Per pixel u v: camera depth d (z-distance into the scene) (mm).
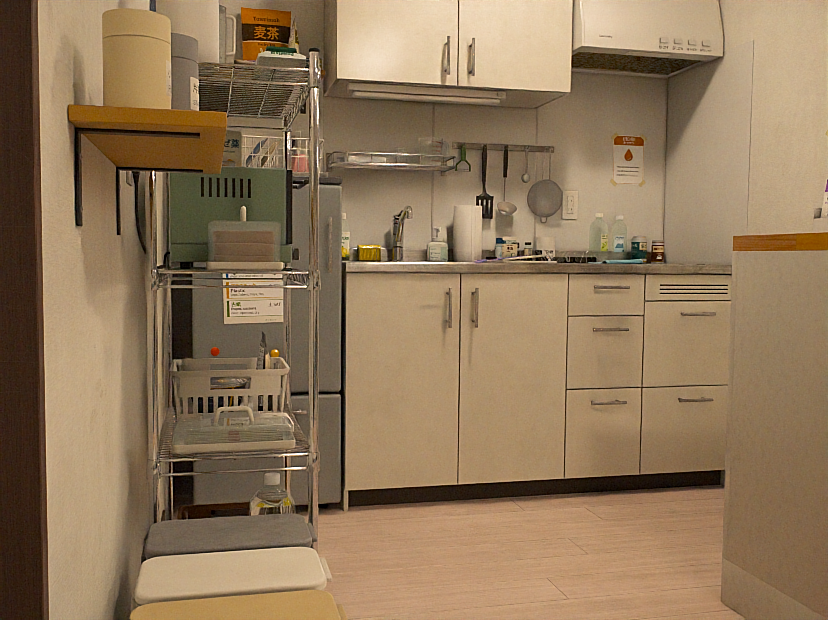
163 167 1399
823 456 1793
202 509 2137
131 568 1636
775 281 1941
